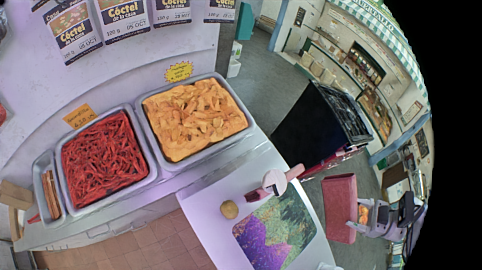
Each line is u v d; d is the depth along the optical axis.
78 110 0.286
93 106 0.358
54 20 0.078
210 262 0.966
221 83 0.457
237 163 0.437
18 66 0.085
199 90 0.420
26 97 0.155
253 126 0.410
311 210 0.354
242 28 0.485
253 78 2.128
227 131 0.400
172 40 0.304
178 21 0.234
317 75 2.239
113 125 0.364
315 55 2.135
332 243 0.881
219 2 0.189
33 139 0.260
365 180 1.215
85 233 0.415
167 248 1.022
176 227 1.115
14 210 0.244
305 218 0.342
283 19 1.982
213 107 0.393
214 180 0.411
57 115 0.286
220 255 0.311
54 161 0.321
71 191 0.300
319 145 0.794
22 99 0.147
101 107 0.381
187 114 0.384
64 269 0.708
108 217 0.347
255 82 2.072
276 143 1.414
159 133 0.370
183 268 0.936
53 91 0.215
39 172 0.302
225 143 0.382
